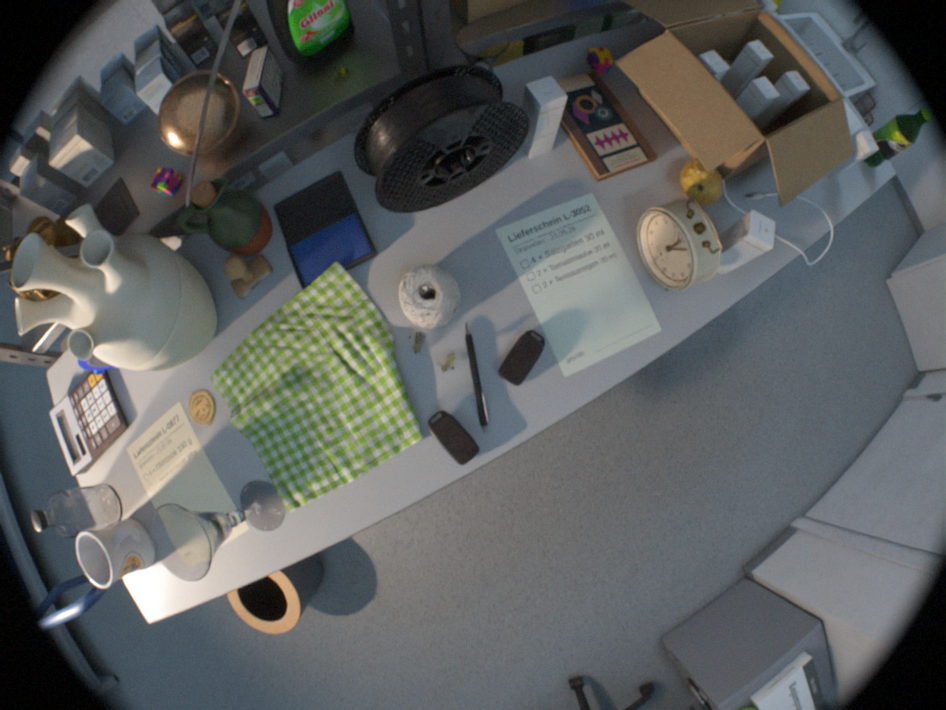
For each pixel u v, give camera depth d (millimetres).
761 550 1406
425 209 590
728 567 1402
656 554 1413
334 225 589
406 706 1343
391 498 564
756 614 1140
